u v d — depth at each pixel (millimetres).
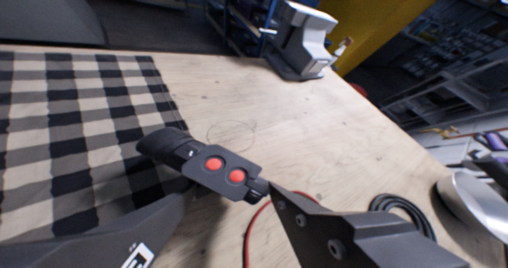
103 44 1192
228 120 193
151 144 92
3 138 111
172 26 1827
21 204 95
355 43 1170
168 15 1963
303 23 254
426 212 209
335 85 374
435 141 902
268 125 212
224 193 77
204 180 78
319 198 168
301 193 161
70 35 1025
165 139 95
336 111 297
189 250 108
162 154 93
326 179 187
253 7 1281
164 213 63
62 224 96
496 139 372
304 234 62
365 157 239
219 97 214
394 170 243
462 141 744
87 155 122
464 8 12659
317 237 54
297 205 68
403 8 915
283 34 305
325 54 291
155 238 58
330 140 236
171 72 213
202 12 2390
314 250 55
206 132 172
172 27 1812
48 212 97
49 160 112
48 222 94
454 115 1449
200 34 1933
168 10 2049
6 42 973
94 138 131
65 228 95
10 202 94
